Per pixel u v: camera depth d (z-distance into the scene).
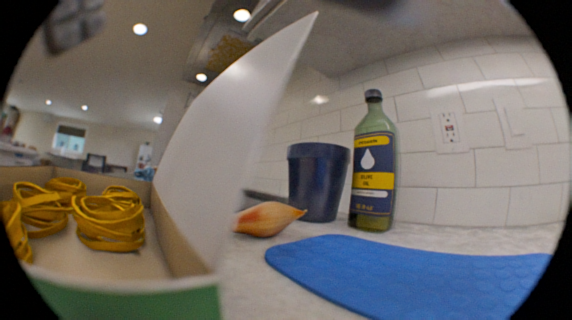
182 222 0.053
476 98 0.162
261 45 0.105
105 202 0.086
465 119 0.187
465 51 0.154
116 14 0.462
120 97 2.215
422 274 0.069
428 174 0.242
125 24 0.652
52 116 1.984
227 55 0.644
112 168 4.146
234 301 0.058
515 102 0.084
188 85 2.117
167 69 1.634
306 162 0.268
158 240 0.103
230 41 0.545
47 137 1.956
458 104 0.194
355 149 0.249
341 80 0.447
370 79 0.368
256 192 0.581
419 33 0.202
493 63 0.104
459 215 0.176
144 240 0.094
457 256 0.076
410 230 0.196
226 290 0.067
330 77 0.475
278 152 0.630
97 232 0.053
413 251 0.112
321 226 0.240
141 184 0.180
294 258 0.116
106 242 0.056
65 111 2.164
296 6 0.215
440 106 0.226
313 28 0.278
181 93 1.749
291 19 0.255
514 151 0.100
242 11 0.383
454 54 0.180
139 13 0.598
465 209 0.169
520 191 0.080
